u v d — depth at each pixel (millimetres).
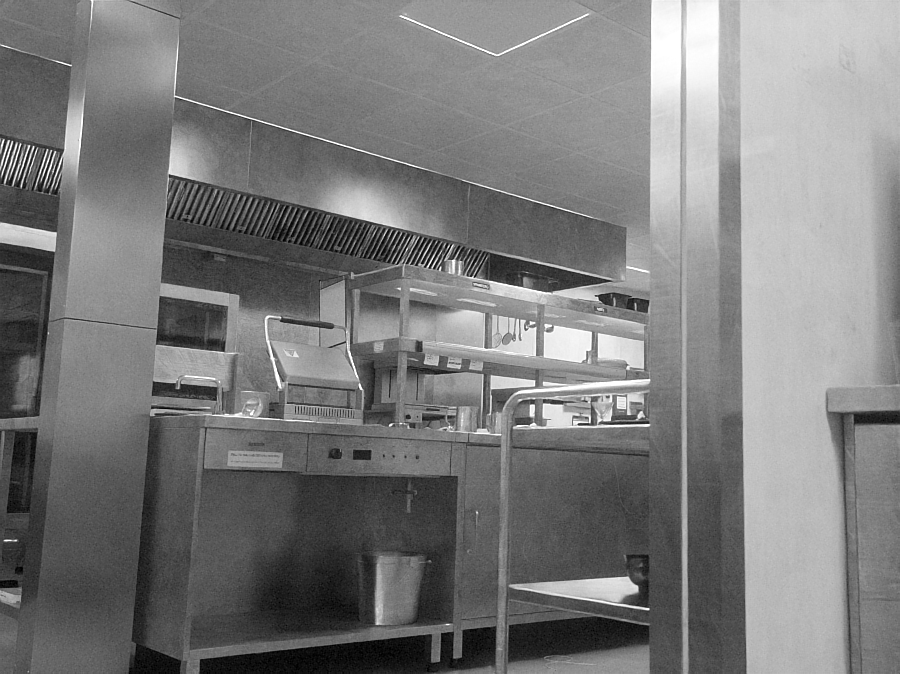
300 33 4198
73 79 3343
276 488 3903
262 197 5263
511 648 4181
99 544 3136
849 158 1704
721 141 1444
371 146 5623
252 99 4969
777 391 1490
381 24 4087
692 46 1498
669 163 1505
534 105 4921
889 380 1727
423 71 4549
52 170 5851
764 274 1495
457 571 3681
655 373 1477
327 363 4258
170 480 3172
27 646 3015
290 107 5055
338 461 3371
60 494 3071
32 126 4488
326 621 3602
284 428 3215
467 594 3730
